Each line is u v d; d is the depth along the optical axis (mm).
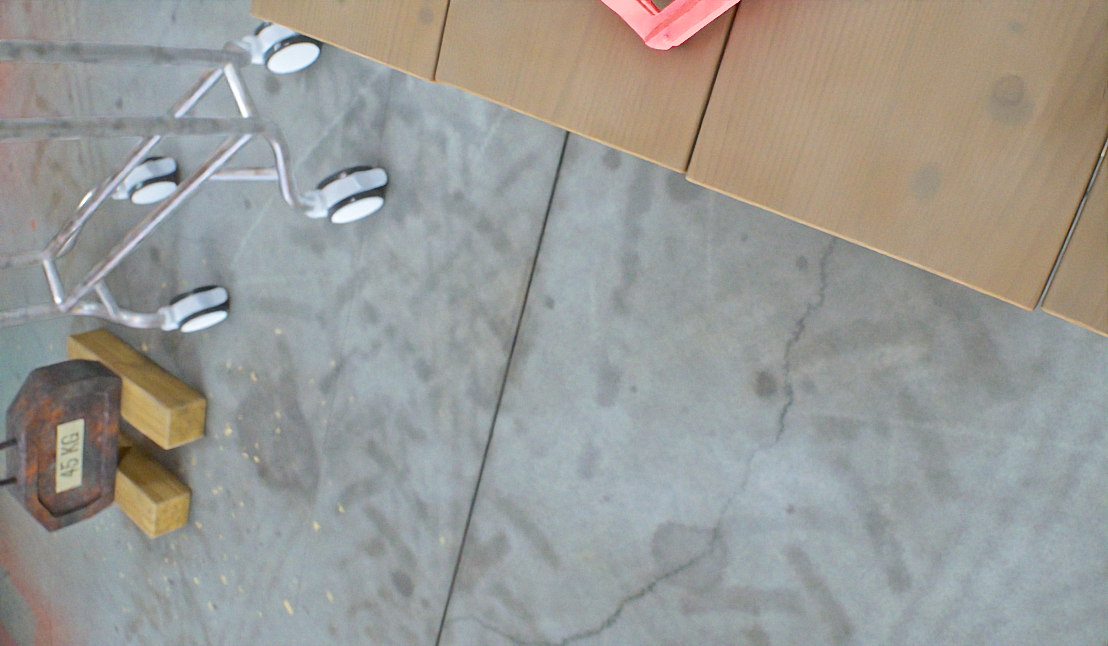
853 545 1203
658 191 1275
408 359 1602
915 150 334
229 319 1867
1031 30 306
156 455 2112
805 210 361
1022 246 320
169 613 2209
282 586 1921
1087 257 308
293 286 1740
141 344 2068
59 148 2140
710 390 1282
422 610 1690
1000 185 320
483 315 1490
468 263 1489
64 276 2219
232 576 2021
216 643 2110
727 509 1299
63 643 2618
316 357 1737
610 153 1307
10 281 2398
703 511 1321
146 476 2044
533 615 1539
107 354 2027
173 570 2160
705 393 1287
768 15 356
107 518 2302
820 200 357
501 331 1474
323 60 1595
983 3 313
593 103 406
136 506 2016
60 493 1930
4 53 1043
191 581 2122
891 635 1194
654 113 390
